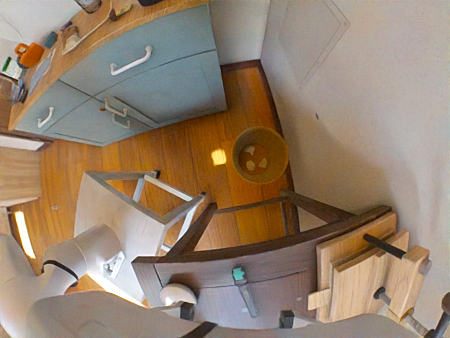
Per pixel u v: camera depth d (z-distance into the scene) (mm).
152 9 227
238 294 233
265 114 1000
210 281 237
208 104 823
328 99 394
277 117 918
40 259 1158
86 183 429
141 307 69
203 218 653
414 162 157
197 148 1023
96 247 327
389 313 90
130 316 55
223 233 991
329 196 502
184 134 1032
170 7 226
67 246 249
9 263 88
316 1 242
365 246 192
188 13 261
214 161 1012
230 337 54
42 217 1149
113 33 236
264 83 977
